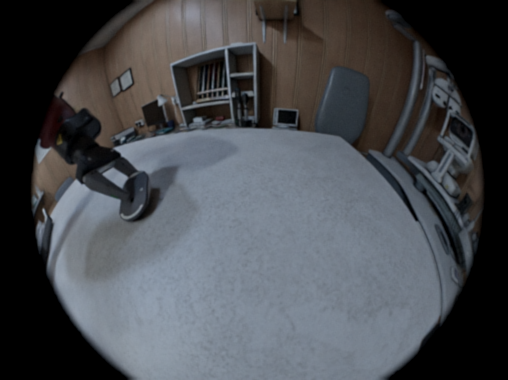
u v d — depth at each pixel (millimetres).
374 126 860
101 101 636
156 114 963
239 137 379
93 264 69
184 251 113
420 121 367
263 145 320
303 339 55
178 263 103
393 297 57
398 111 641
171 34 432
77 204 150
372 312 56
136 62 552
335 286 84
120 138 1006
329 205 158
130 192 146
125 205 132
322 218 143
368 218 136
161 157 300
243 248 118
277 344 54
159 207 159
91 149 87
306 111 953
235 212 154
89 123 72
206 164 250
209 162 256
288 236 127
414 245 89
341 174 216
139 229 128
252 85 857
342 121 767
